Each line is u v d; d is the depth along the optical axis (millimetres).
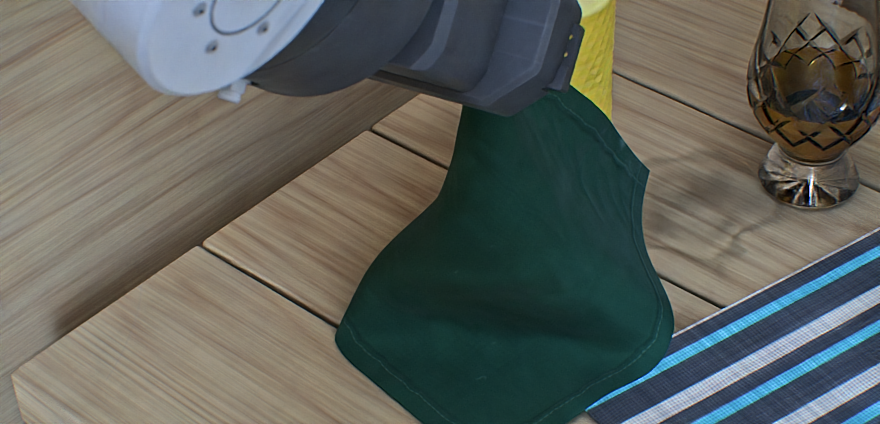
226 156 894
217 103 875
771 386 740
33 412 772
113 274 864
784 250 811
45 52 777
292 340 779
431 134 891
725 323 771
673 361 754
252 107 895
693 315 780
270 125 911
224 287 808
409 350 768
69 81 795
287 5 449
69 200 823
